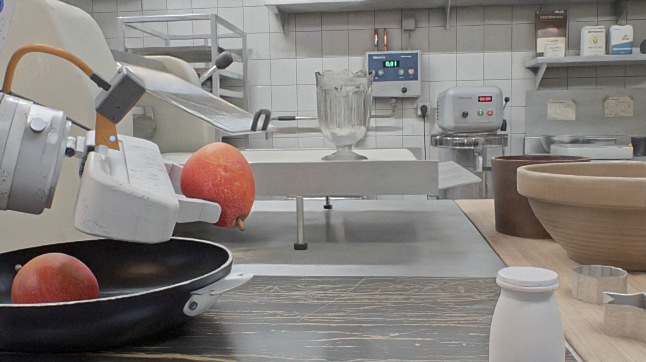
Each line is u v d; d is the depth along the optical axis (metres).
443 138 2.890
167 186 0.519
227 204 0.566
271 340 0.551
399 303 0.655
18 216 0.847
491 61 3.349
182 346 0.541
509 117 3.369
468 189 2.867
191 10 3.495
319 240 1.025
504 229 1.042
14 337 0.483
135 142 0.627
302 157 1.116
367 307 0.643
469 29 3.344
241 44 3.484
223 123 1.017
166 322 0.528
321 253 0.924
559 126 3.341
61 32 0.817
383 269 0.818
